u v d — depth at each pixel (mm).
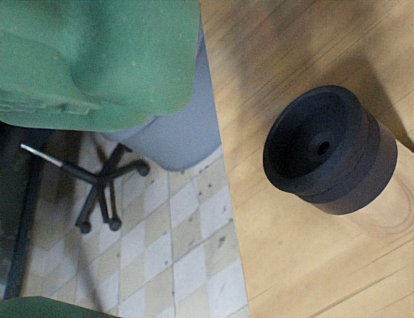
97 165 2759
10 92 53
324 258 193
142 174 2289
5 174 2833
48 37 54
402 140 192
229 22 335
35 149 2226
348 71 230
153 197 2179
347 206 162
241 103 282
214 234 1766
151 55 57
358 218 169
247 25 316
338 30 249
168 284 1829
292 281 200
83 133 3127
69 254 2516
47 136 2927
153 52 57
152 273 1932
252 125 265
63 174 3060
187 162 2046
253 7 320
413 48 209
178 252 1871
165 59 59
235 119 279
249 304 211
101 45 56
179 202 2015
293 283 199
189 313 1678
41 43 54
